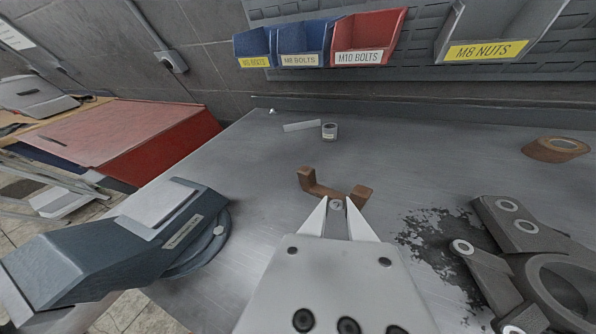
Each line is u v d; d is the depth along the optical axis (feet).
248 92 2.233
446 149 1.304
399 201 1.035
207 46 1.837
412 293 0.207
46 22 2.424
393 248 0.288
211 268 0.891
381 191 1.103
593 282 0.616
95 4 1.869
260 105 2.278
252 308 0.197
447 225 0.896
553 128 1.318
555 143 1.119
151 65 2.443
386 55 0.933
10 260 0.578
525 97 1.262
